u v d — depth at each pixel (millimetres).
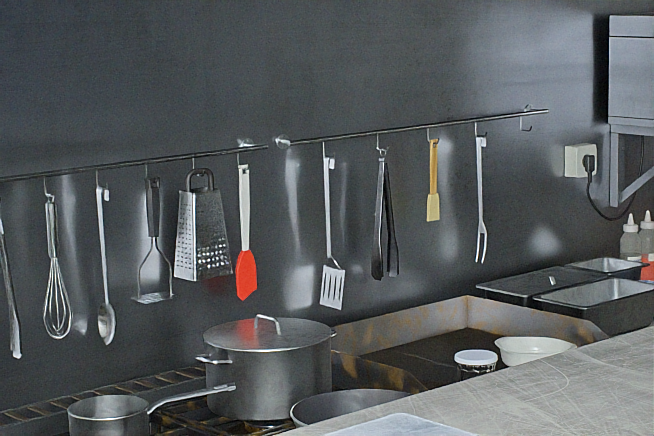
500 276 3888
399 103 3575
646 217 4121
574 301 3689
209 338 3006
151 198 3044
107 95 3030
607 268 4048
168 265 3180
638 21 3942
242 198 3207
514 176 3879
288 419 2950
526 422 629
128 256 3110
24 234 2940
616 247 4199
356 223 3528
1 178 2837
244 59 3251
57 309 2907
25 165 2924
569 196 4036
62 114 2966
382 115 3543
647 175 4058
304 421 2895
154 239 3148
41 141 2941
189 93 3164
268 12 3279
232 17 3216
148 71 3089
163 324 3189
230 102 3239
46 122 2944
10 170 2903
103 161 3042
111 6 3012
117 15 3023
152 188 3040
